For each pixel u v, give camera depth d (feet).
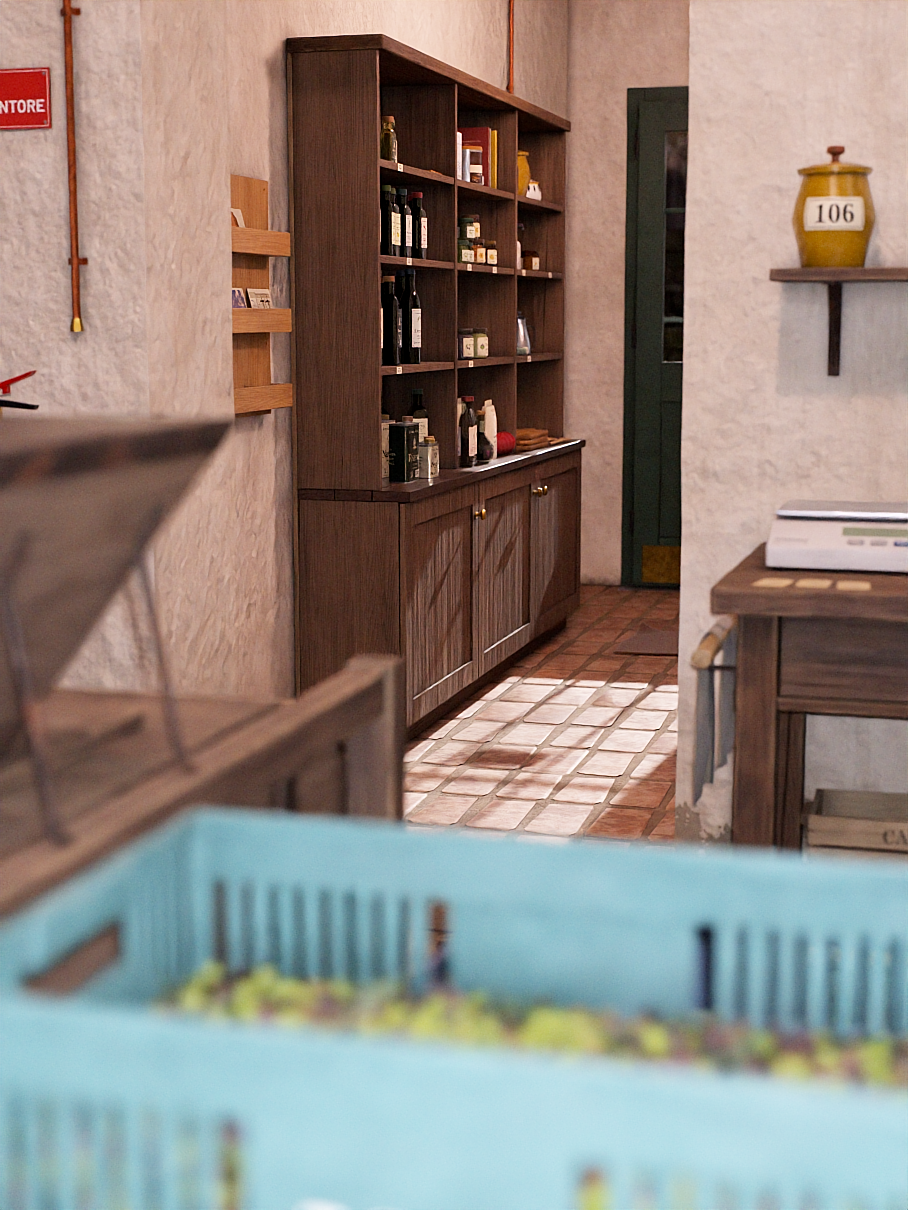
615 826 14.943
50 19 12.248
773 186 11.124
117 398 12.515
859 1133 2.604
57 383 12.623
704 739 10.295
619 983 3.886
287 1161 2.863
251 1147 2.877
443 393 19.274
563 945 3.908
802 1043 3.716
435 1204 2.804
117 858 3.748
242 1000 3.848
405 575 17.011
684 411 11.472
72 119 12.235
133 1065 2.914
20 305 12.612
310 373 16.970
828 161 11.015
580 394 28.119
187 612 13.185
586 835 14.693
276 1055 2.831
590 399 28.087
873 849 10.461
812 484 11.321
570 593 24.011
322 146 16.624
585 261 27.802
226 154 13.514
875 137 10.921
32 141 12.411
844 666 9.496
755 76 11.060
